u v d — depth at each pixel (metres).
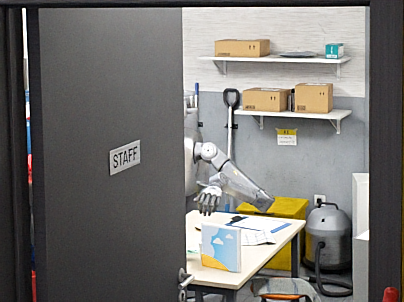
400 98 1.970
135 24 3.114
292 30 6.928
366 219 6.115
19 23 2.578
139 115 3.161
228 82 7.209
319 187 6.964
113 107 2.987
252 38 7.079
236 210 6.817
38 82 2.593
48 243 2.649
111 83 2.970
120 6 2.353
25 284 2.644
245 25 7.094
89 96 2.841
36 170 2.629
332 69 6.659
